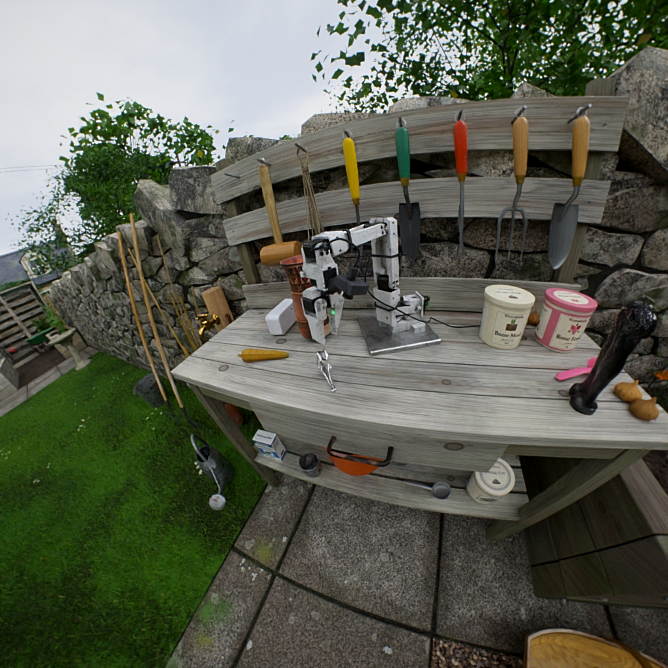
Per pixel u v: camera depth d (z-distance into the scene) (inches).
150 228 35.39
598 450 8.65
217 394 20.64
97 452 44.26
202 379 18.83
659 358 15.21
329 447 14.46
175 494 35.35
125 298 54.45
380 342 18.87
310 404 14.63
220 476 35.93
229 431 26.29
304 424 15.78
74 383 81.30
